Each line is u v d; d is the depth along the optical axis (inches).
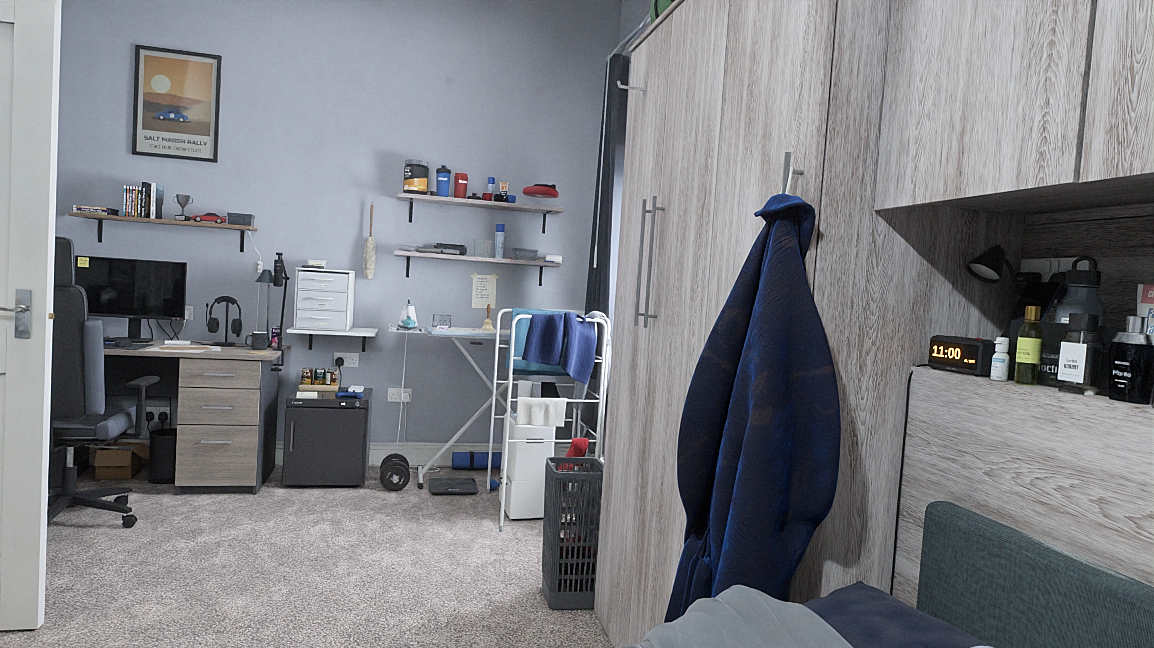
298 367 166.03
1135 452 37.03
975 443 47.37
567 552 103.39
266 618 93.58
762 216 55.06
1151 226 45.88
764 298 50.39
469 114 171.40
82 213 146.75
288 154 162.52
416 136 168.85
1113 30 34.80
